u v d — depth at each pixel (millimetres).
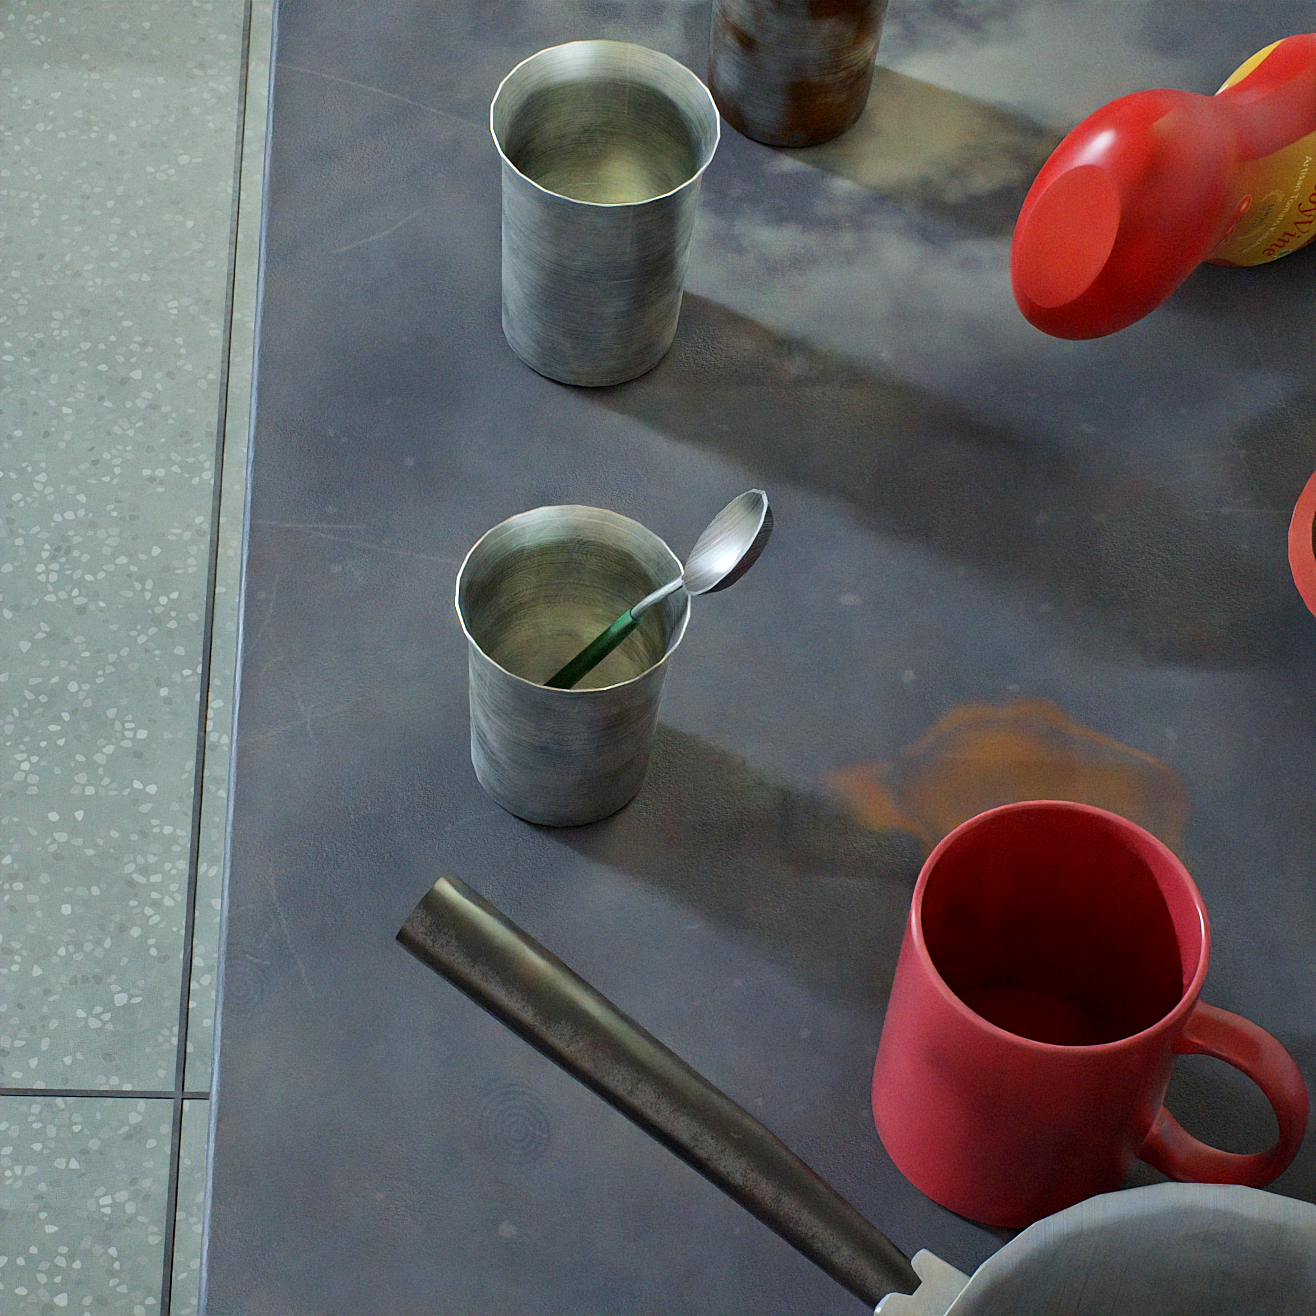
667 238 1225
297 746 1182
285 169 1324
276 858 1158
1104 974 1120
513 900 1154
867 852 1173
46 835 2159
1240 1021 1046
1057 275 1224
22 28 2529
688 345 1289
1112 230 1205
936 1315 997
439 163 1330
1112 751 1201
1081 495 1261
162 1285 1999
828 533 1245
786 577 1233
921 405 1280
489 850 1164
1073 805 1069
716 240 1317
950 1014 1033
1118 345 1301
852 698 1207
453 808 1173
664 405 1272
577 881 1160
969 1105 1055
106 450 2325
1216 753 1203
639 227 1211
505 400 1269
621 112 1254
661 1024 1132
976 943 1120
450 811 1172
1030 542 1248
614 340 1255
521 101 1233
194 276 2411
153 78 2510
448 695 1197
